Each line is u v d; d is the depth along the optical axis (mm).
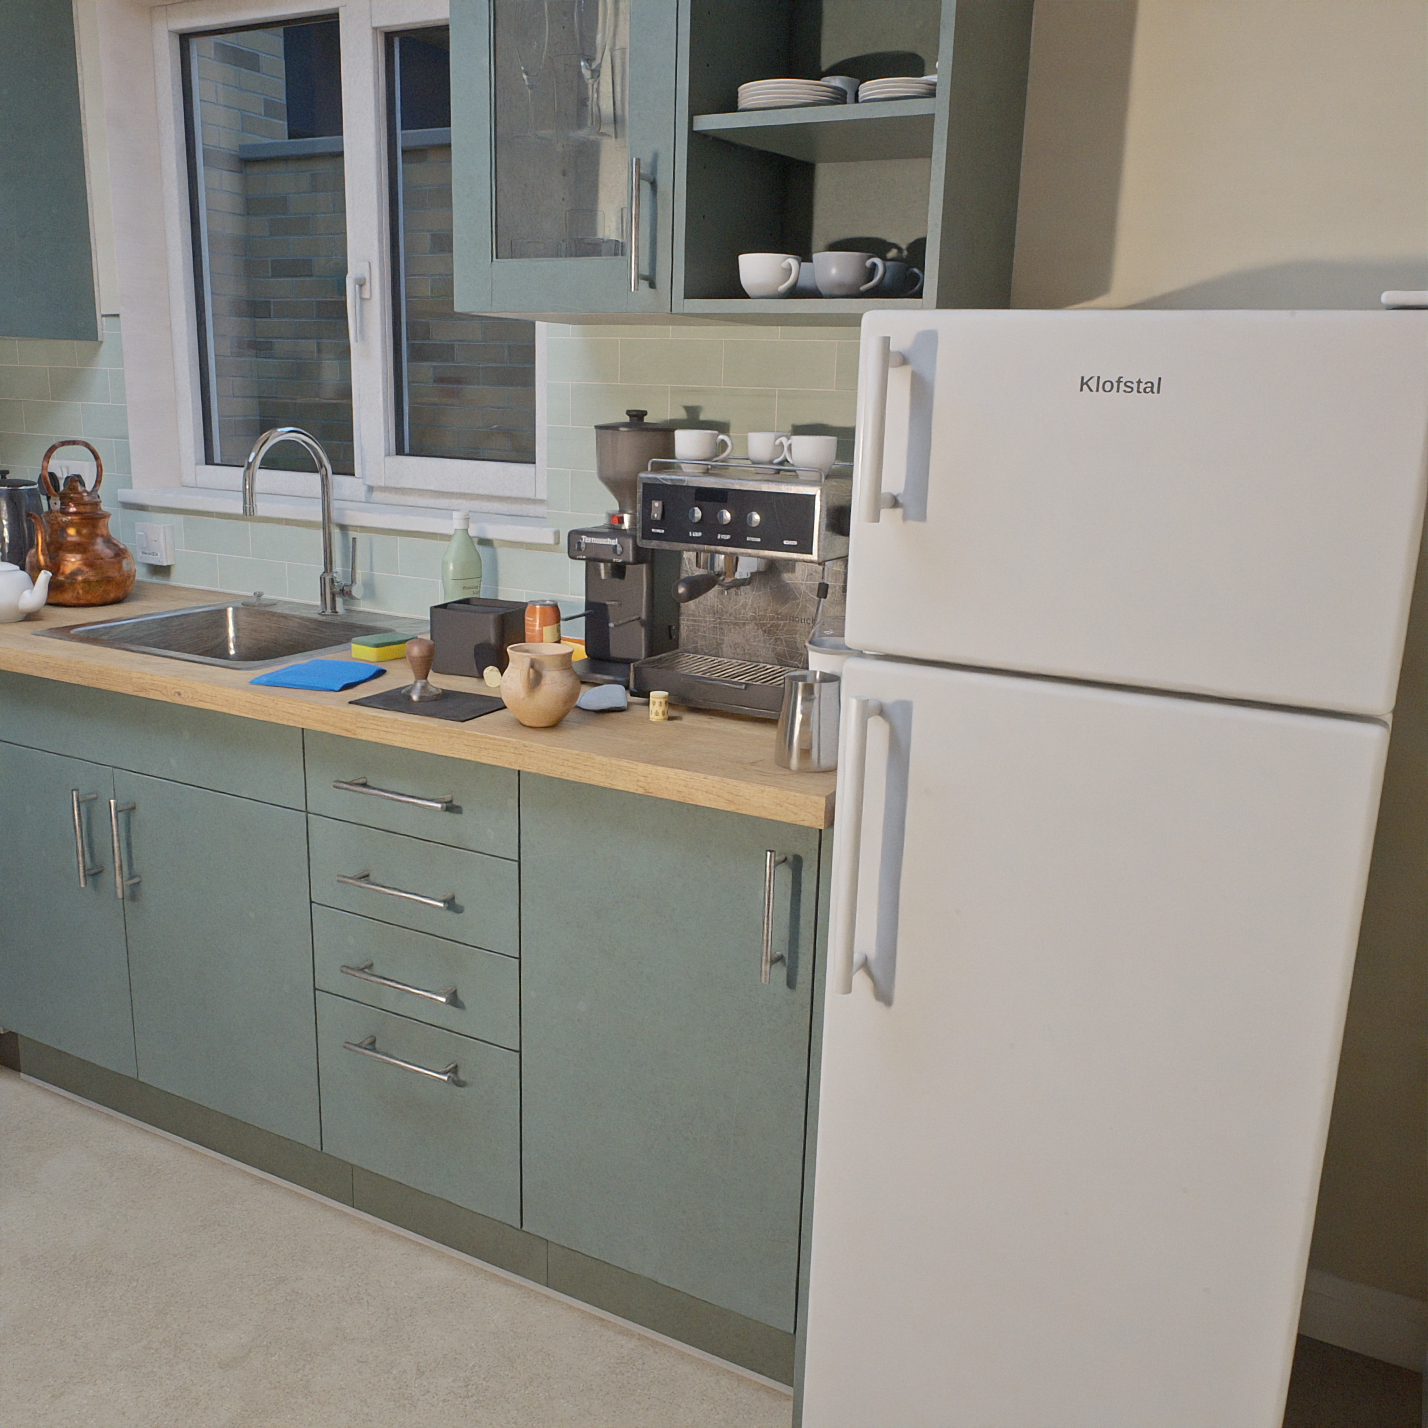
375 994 1983
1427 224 1653
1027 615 1351
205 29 2717
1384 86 1646
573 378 2287
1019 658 1363
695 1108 1738
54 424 2951
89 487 2897
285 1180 2271
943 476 1364
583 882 1753
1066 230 1857
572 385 2291
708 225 1825
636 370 2225
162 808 2132
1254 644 1253
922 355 1350
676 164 1759
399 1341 1916
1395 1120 1882
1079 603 1323
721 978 1678
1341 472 1189
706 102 1775
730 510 1786
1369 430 1172
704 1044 1711
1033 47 1831
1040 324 1288
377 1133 2041
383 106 2523
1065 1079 1430
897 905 1486
